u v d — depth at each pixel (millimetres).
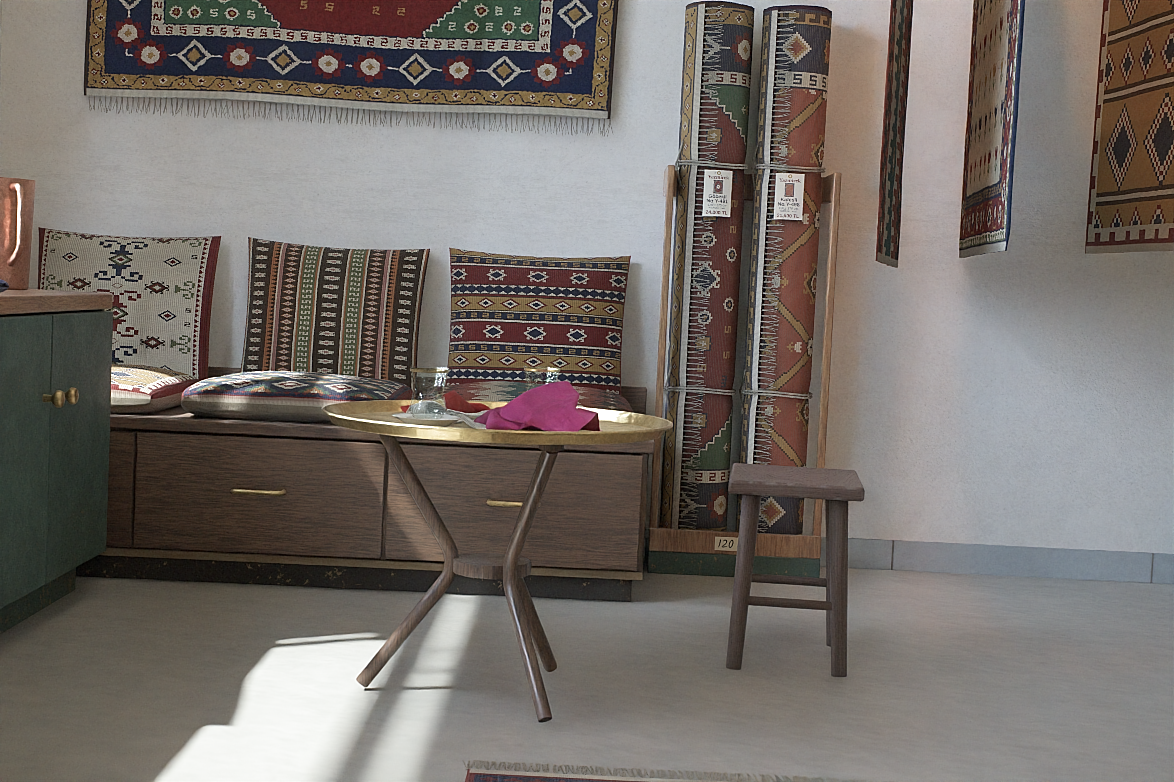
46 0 3886
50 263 3843
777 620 3286
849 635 3176
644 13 3882
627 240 3915
